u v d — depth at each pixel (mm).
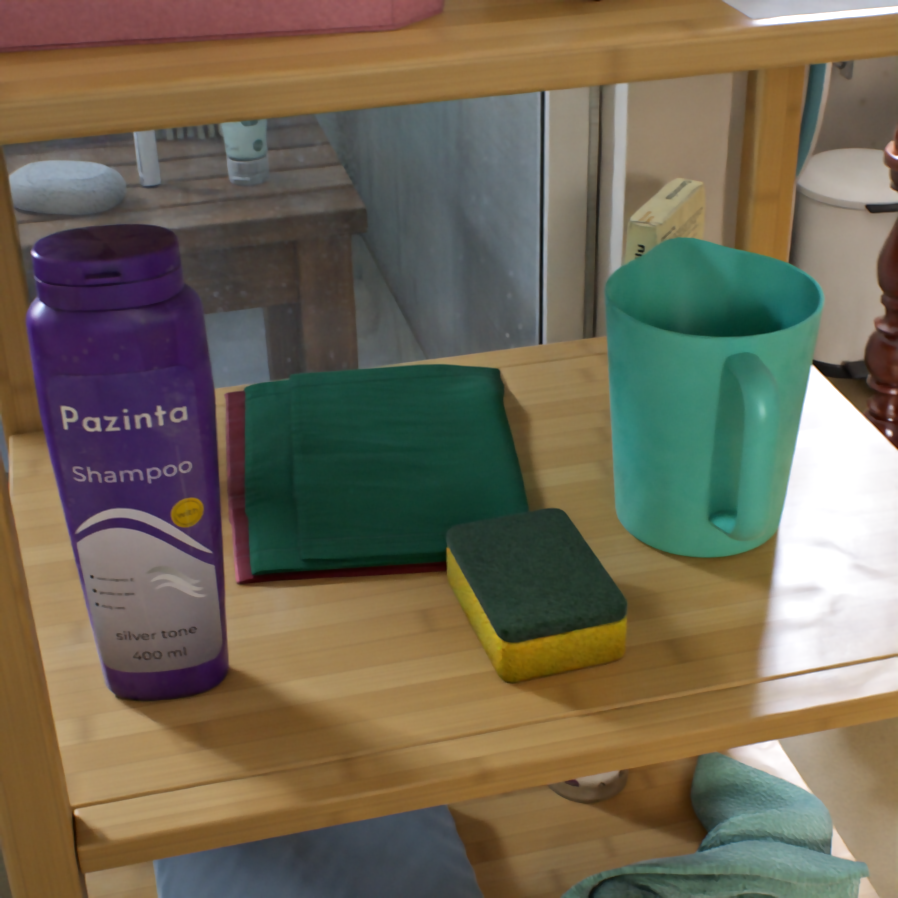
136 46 525
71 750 696
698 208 935
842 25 536
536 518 794
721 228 1067
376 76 504
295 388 971
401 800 674
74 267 609
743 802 1074
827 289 1953
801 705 712
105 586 687
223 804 664
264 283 1223
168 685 718
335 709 716
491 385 957
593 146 1067
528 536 779
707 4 555
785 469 803
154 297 622
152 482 659
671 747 699
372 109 1844
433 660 746
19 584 572
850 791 1345
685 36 525
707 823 1059
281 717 712
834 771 1368
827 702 713
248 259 1209
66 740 702
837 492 869
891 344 1303
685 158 1034
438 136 1519
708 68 531
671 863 980
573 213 1089
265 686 732
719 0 560
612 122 1038
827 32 535
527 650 720
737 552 813
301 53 513
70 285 614
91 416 639
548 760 685
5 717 598
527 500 868
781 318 822
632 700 717
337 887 964
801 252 1965
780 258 1022
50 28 519
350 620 775
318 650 755
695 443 772
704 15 543
